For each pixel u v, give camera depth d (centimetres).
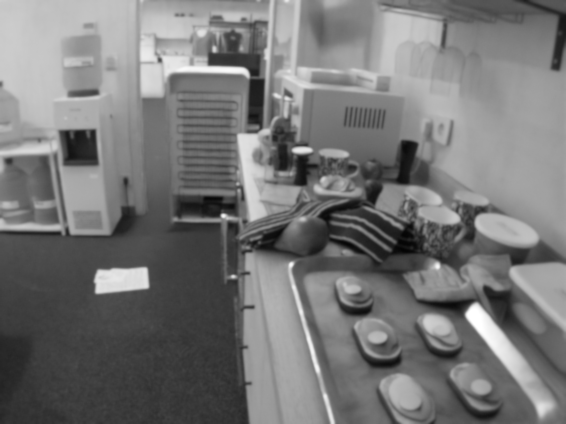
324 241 69.2
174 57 1228.9
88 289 199.3
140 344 166.4
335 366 46.7
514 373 44.7
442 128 111.3
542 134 70.9
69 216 243.2
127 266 224.2
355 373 45.7
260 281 64.0
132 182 278.7
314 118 117.0
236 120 257.4
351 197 94.0
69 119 216.9
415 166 126.5
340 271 67.4
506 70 80.7
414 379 43.5
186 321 184.5
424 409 38.2
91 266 220.2
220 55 413.9
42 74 234.6
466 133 99.5
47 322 170.3
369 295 58.9
